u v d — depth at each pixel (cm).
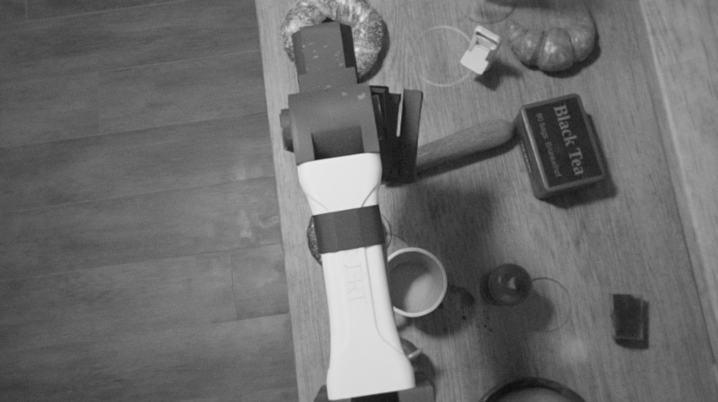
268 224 181.8
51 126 189.4
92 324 177.4
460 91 95.8
